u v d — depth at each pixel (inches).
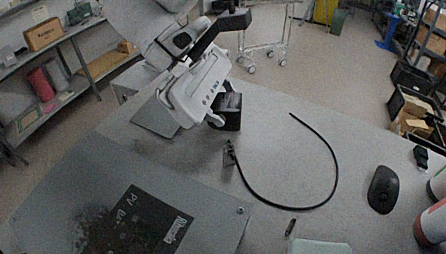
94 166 9.73
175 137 16.06
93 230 7.30
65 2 69.66
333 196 11.75
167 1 11.32
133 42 12.13
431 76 80.75
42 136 71.74
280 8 205.74
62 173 9.37
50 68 69.74
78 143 10.94
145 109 18.12
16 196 50.47
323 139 15.04
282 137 15.62
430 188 10.16
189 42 11.11
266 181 12.97
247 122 16.95
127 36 11.63
